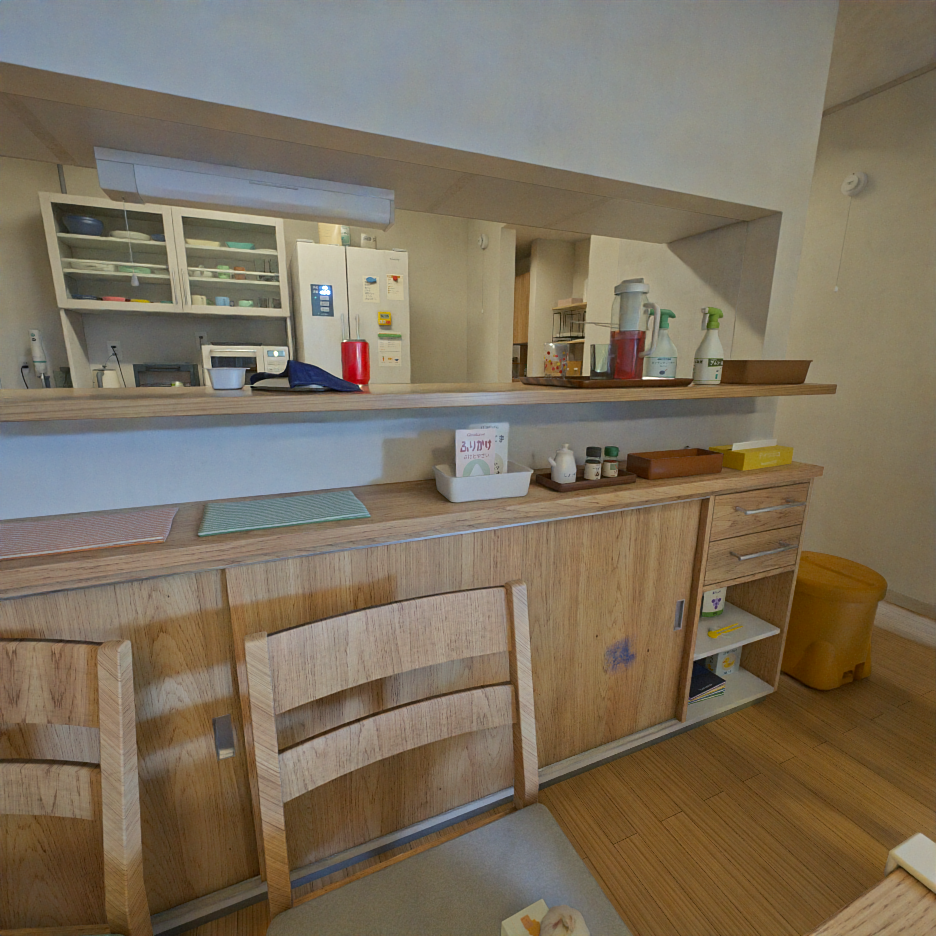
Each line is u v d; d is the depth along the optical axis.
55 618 0.753
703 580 1.322
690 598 1.349
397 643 0.709
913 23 1.781
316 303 2.734
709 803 1.247
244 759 0.926
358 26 0.962
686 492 1.200
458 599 0.742
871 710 1.585
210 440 1.013
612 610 1.238
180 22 0.854
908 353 2.173
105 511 0.952
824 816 1.213
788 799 1.259
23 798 0.612
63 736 0.792
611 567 1.205
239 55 0.897
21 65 0.787
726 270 1.715
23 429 0.886
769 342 1.623
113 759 0.587
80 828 0.833
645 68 1.230
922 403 2.142
